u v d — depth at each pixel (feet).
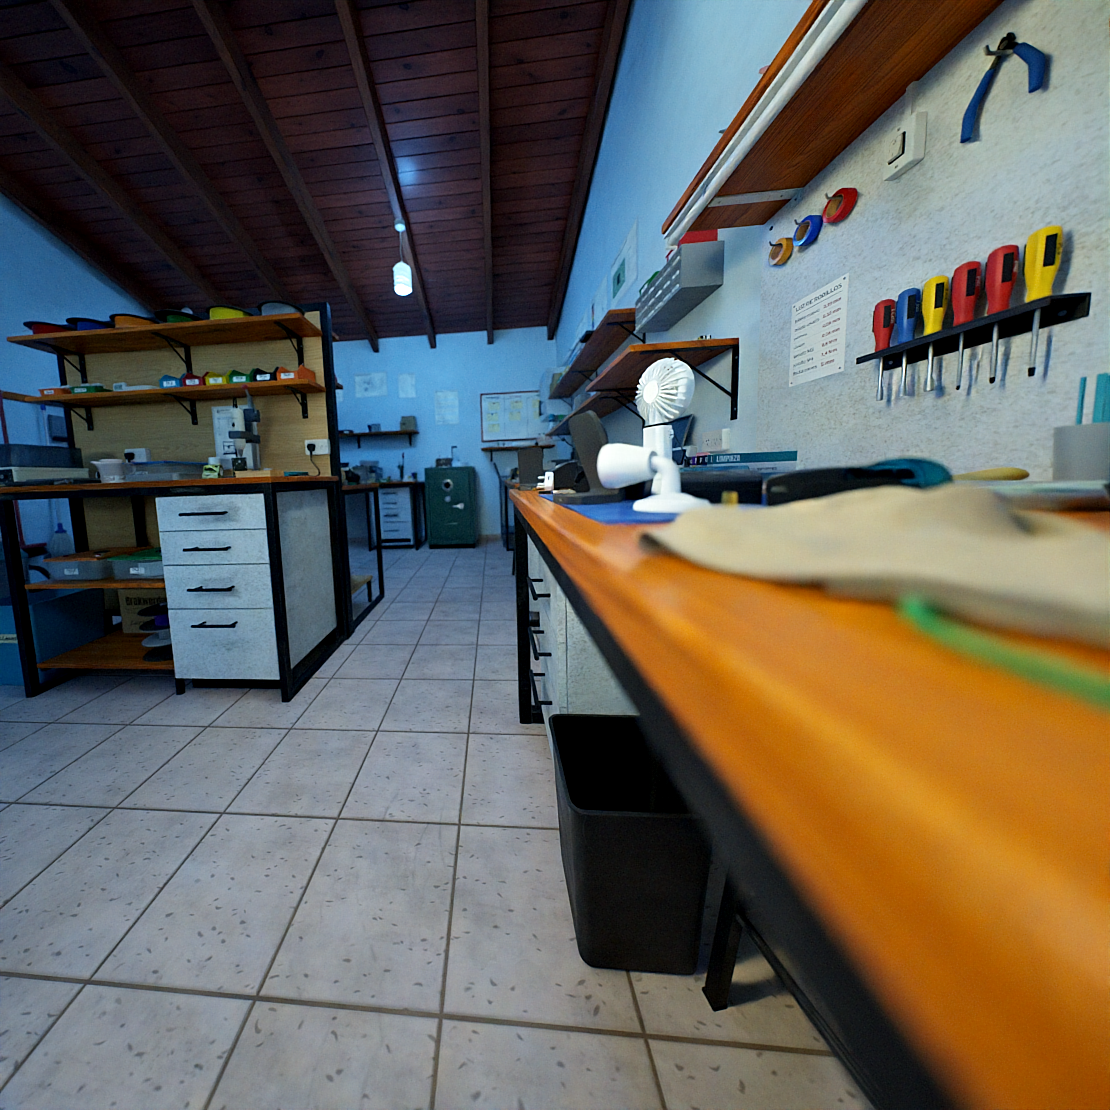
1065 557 0.375
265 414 5.919
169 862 2.550
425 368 14.706
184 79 7.222
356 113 7.766
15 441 9.242
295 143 8.276
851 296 2.542
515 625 6.357
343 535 6.027
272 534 4.185
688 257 4.018
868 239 2.417
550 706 3.019
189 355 5.913
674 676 0.330
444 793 3.022
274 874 2.444
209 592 4.372
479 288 12.333
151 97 7.479
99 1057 1.683
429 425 14.901
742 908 1.668
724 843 0.327
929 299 1.988
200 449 6.072
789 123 2.352
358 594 8.472
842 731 0.185
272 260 11.201
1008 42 1.720
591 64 7.077
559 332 13.415
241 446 5.194
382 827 2.746
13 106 7.202
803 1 2.917
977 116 1.867
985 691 0.212
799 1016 1.725
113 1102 1.557
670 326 5.138
